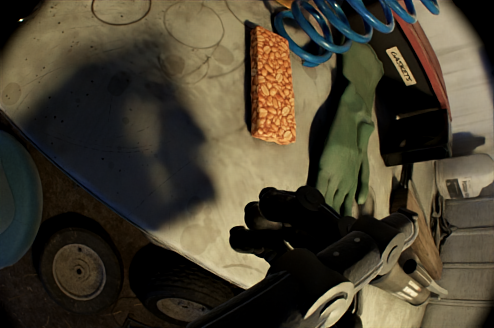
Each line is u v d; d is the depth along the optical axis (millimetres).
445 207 674
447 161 555
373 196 324
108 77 148
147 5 165
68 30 127
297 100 250
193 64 187
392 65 333
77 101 135
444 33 367
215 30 202
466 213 586
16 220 592
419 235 369
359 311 82
